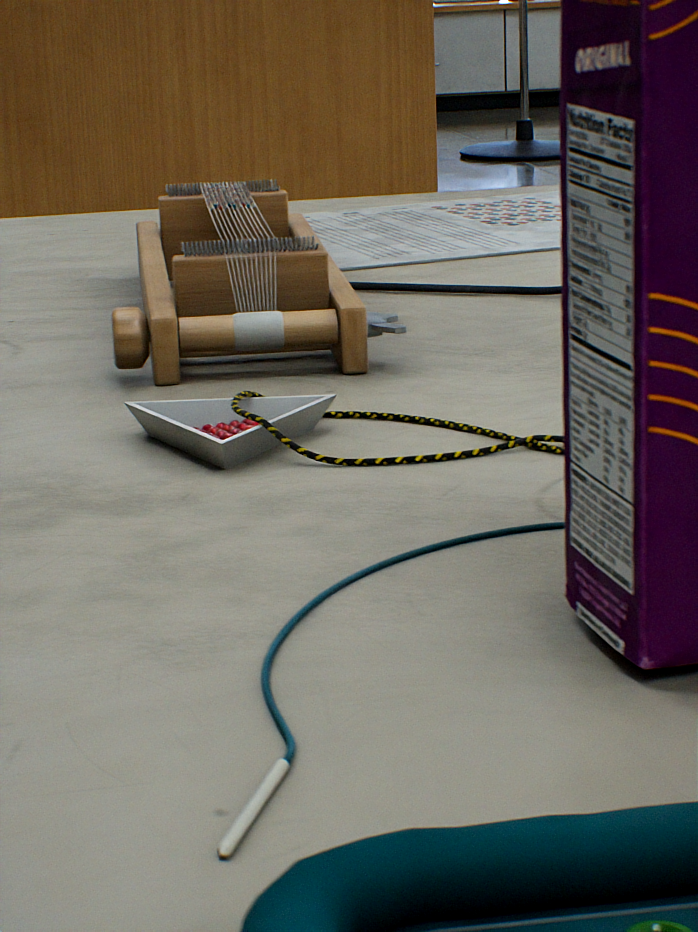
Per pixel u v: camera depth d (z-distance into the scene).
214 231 1.196
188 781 0.531
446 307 1.118
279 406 0.873
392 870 0.433
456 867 0.435
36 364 1.016
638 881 0.440
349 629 0.636
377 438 0.857
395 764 0.537
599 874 0.438
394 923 0.433
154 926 0.457
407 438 0.855
